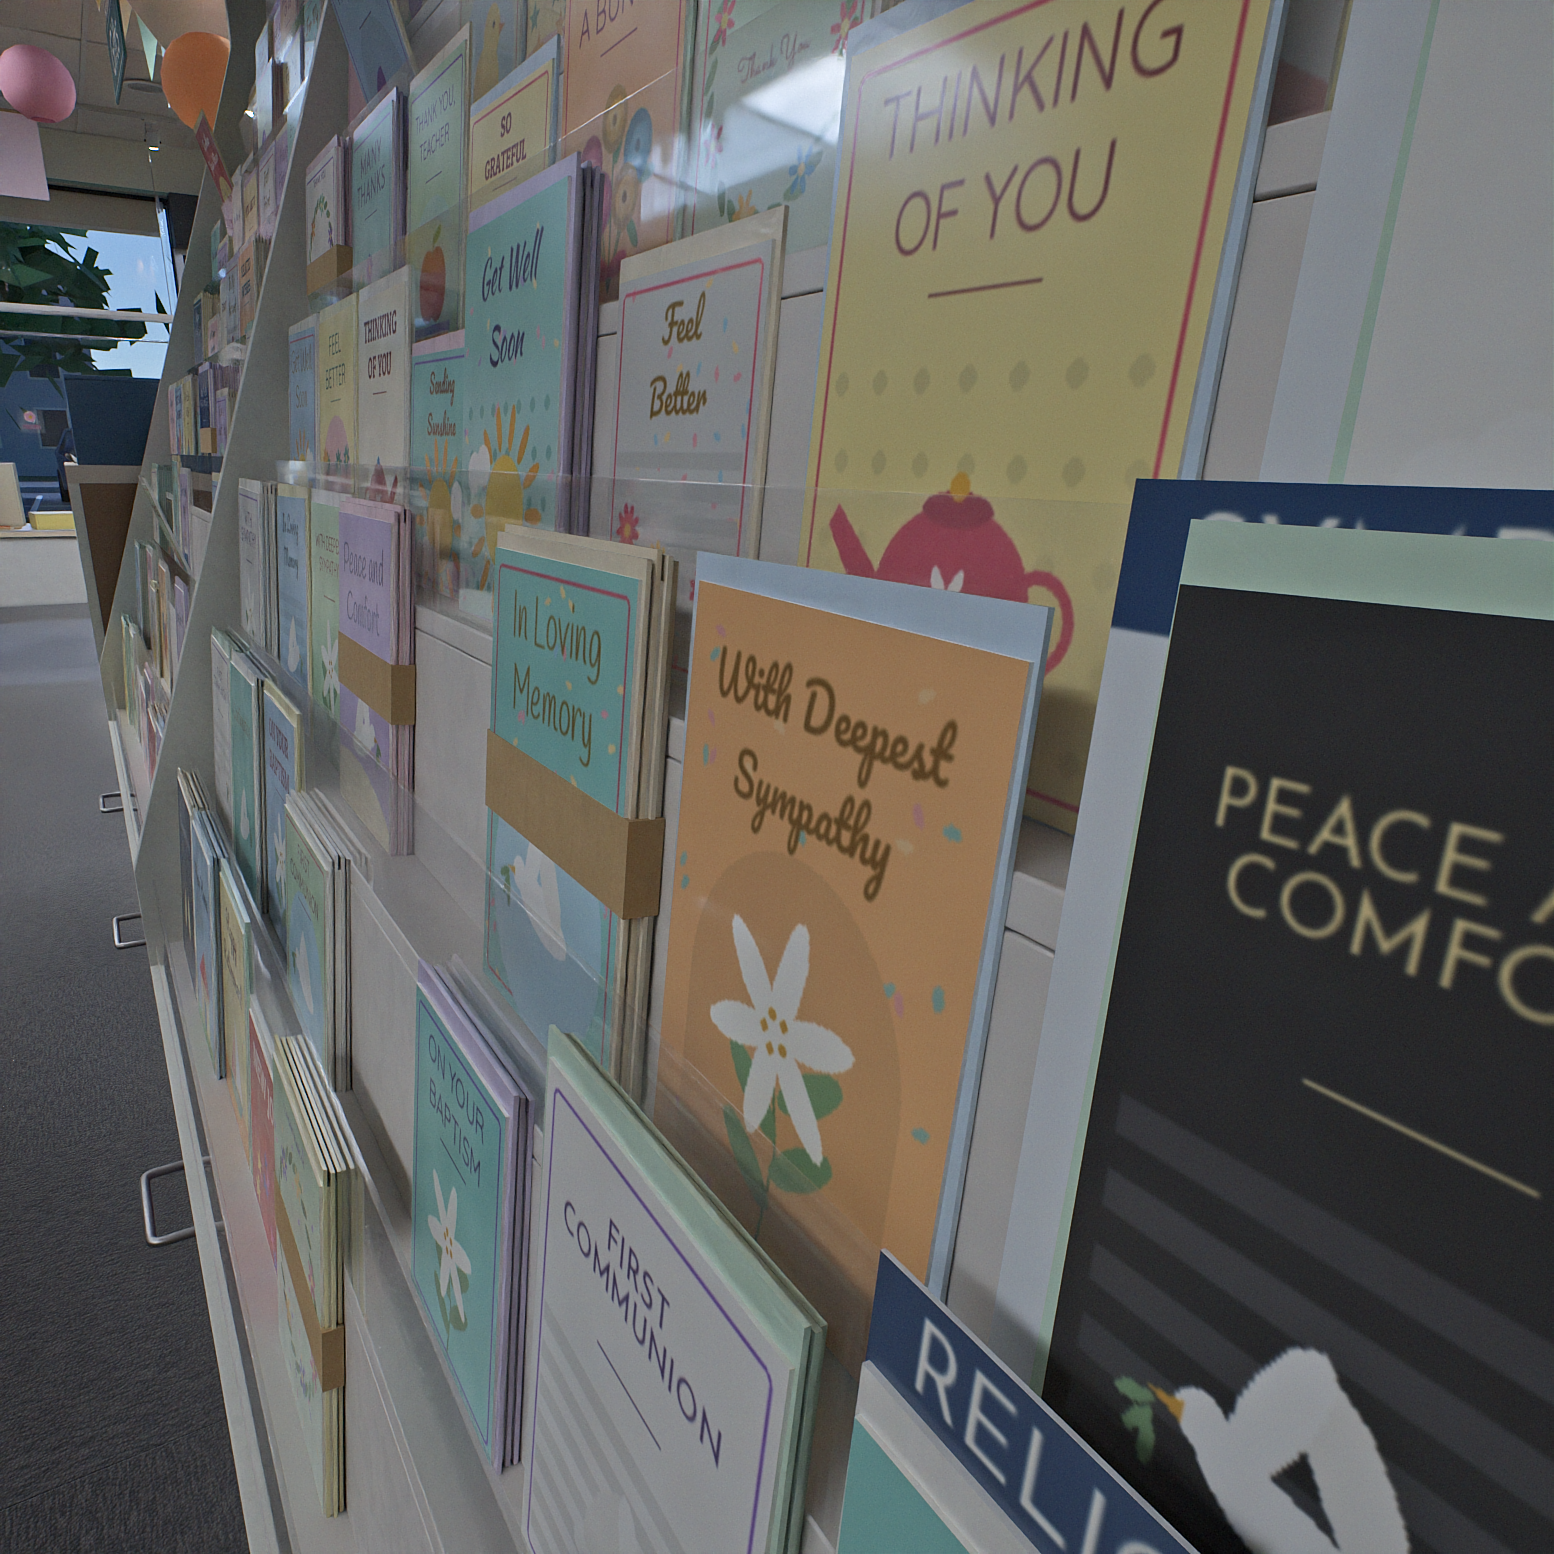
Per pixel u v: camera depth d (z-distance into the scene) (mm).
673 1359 250
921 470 267
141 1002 1911
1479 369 160
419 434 641
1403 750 140
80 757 3420
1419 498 140
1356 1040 148
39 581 6683
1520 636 128
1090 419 223
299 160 973
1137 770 180
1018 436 240
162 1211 1387
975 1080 217
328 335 837
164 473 1874
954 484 258
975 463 251
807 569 256
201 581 1018
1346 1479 153
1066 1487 158
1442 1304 140
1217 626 162
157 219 7274
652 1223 255
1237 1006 163
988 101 241
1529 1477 133
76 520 1980
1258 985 160
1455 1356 139
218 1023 844
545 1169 316
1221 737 163
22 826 2789
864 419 285
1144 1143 179
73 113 6514
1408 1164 143
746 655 279
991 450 247
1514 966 131
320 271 929
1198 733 166
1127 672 180
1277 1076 158
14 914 2263
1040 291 232
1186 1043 171
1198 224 199
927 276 262
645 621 312
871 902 240
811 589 255
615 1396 280
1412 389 168
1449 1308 139
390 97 754
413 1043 481
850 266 286
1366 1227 148
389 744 571
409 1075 491
